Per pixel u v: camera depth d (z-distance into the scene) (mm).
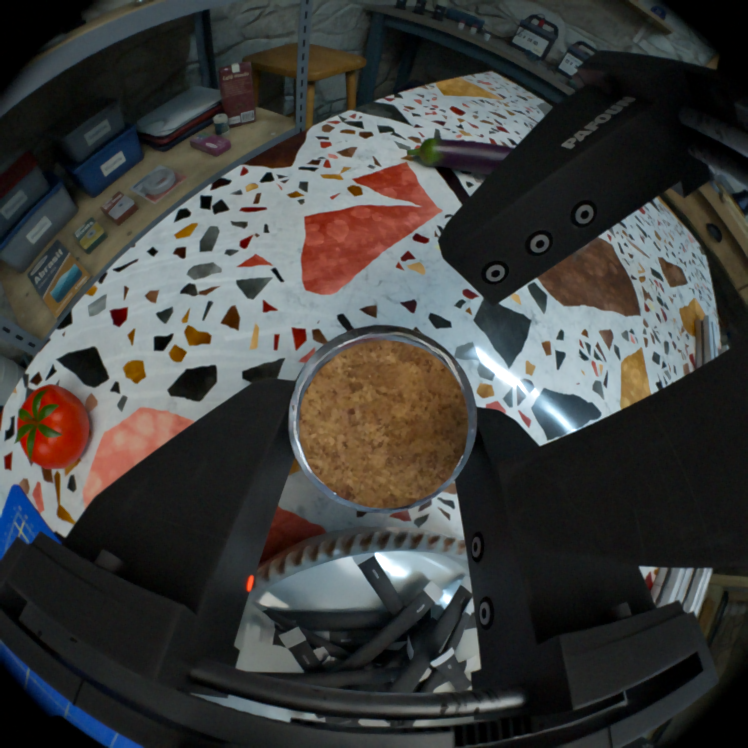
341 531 142
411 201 267
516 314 249
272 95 887
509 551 54
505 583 51
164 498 50
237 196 234
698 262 434
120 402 169
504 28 820
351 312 220
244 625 137
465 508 84
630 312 293
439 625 130
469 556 73
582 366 249
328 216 243
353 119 301
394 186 270
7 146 234
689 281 382
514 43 782
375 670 109
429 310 232
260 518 66
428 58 1170
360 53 1009
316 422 77
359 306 222
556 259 73
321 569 158
